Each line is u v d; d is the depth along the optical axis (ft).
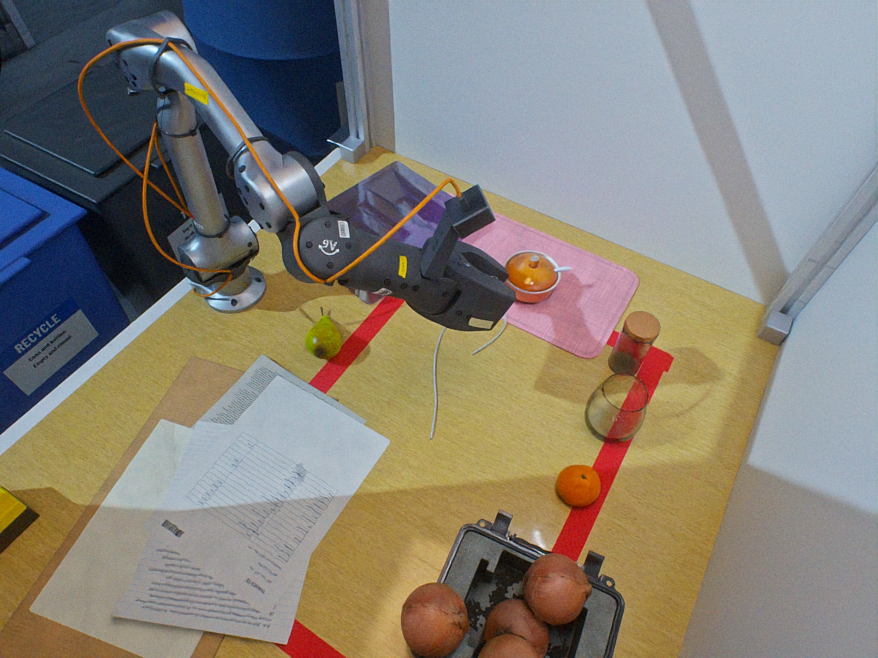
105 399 2.992
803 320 3.051
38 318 4.192
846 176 2.731
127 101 4.749
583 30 2.898
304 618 2.421
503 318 3.336
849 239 2.792
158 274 5.048
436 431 2.928
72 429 2.892
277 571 2.513
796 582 1.688
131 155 4.430
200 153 2.547
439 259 2.128
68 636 2.354
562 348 3.228
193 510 2.650
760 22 2.489
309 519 2.650
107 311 4.726
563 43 2.996
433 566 2.551
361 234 2.135
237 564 2.516
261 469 2.769
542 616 2.144
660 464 2.852
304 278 2.128
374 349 3.208
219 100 1.934
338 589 2.488
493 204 3.909
